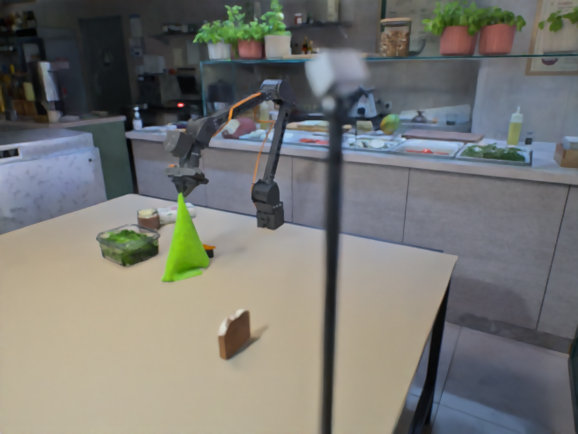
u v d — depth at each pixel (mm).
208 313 1086
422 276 1272
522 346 2078
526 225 1930
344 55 361
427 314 1075
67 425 746
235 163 2677
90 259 1402
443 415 1668
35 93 3853
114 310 1103
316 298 1154
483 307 2147
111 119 4004
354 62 364
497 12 1806
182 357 921
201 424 746
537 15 3142
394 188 2194
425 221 2164
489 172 1895
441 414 1673
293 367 887
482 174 1912
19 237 1592
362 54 2095
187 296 1169
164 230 1651
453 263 1355
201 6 5240
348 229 2407
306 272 1302
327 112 371
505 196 1937
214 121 1299
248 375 865
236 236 1587
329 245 418
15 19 6802
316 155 2311
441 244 2158
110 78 6596
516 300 2054
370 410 774
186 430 734
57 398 808
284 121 1600
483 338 2142
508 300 2073
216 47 2519
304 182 2460
